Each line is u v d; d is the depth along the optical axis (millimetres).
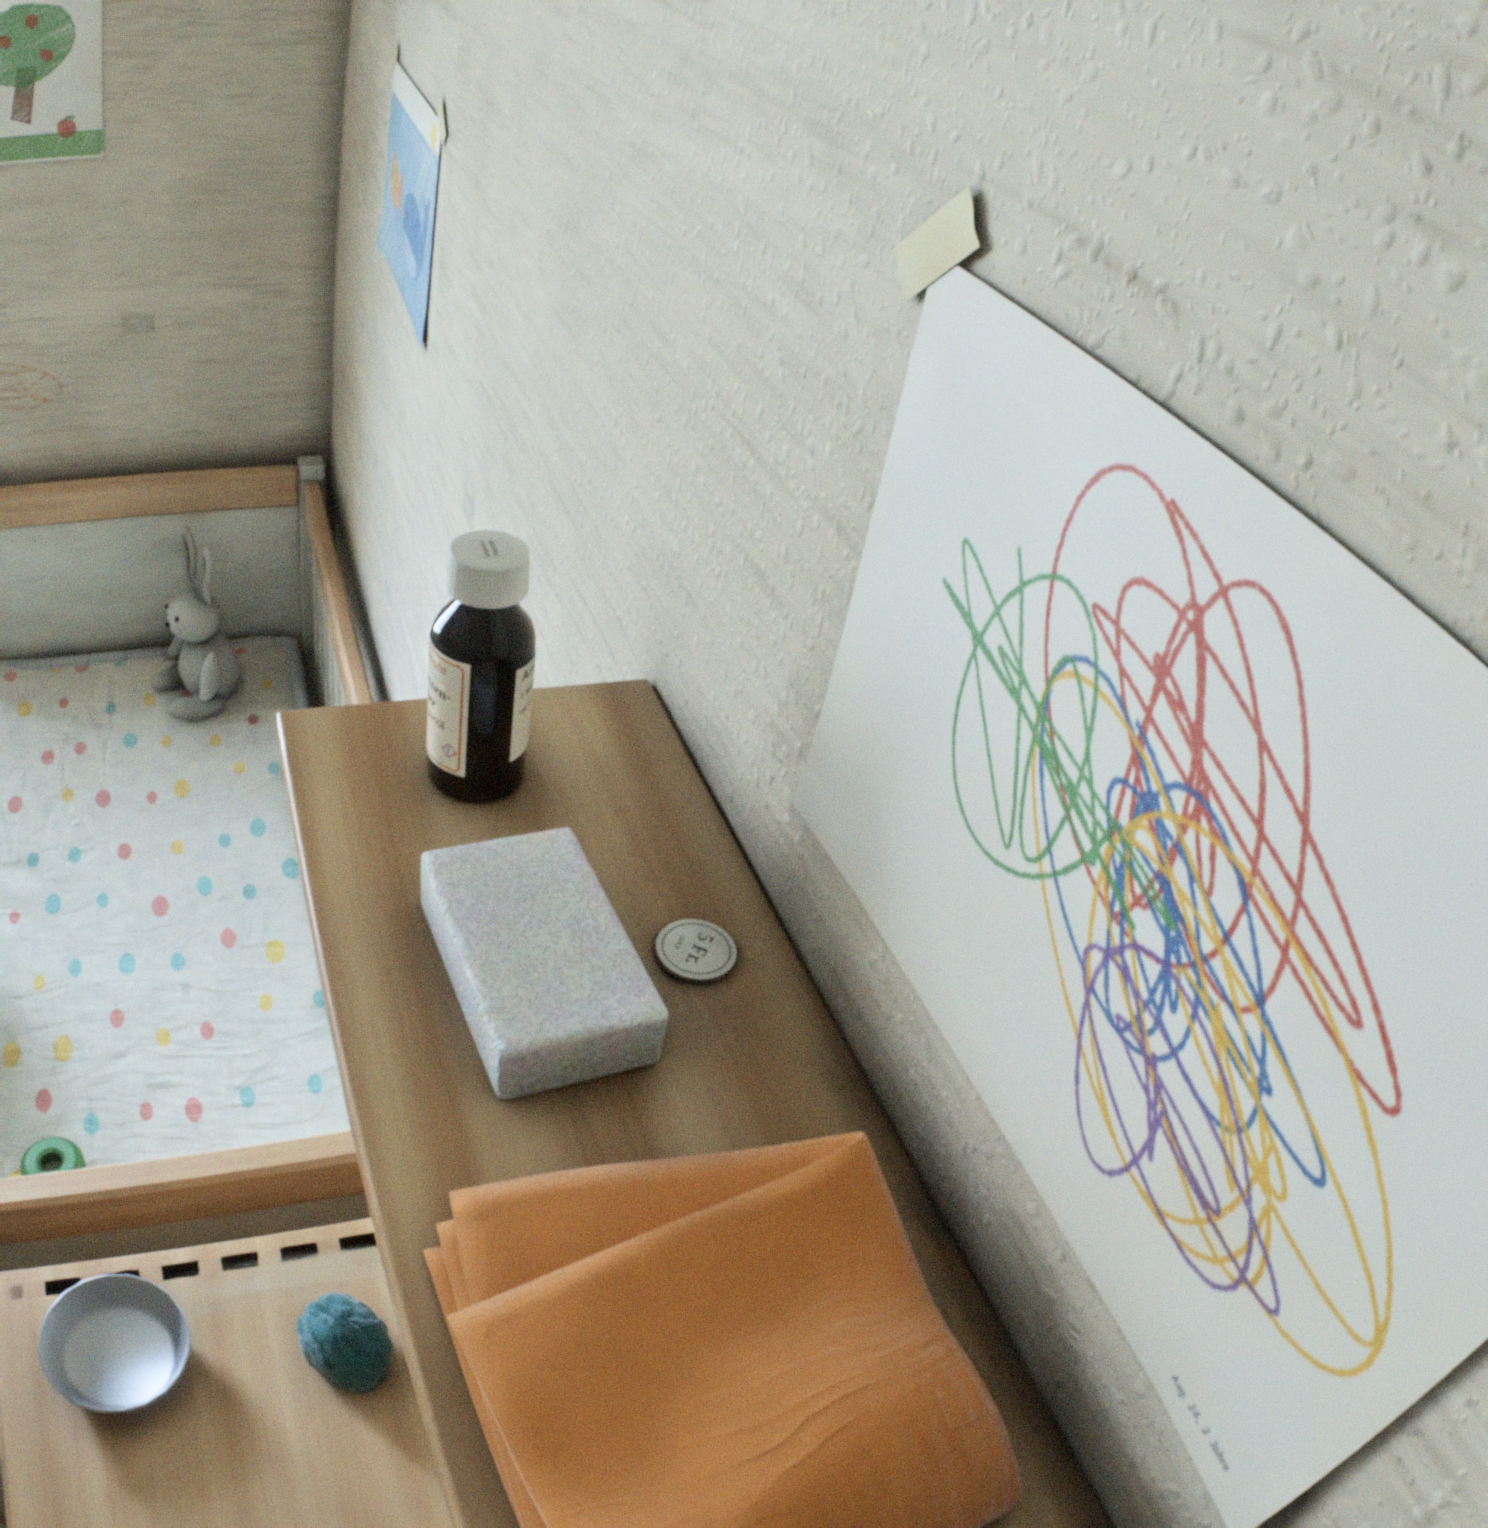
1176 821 292
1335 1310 253
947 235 350
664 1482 303
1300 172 233
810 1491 299
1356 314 227
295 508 1912
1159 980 303
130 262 1615
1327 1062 253
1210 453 269
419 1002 451
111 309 1647
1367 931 241
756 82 454
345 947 464
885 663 413
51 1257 961
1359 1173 245
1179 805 290
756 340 481
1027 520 334
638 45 561
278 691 1884
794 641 480
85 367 1684
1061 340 311
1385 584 229
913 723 401
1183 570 282
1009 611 346
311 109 1579
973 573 360
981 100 329
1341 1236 251
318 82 1557
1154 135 270
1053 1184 354
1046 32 298
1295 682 254
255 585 1969
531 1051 411
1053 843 338
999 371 337
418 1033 440
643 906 508
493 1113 420
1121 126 280
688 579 573
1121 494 298
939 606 379
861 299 405
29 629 1855
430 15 1011
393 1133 406
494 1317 338
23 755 1681
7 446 1706
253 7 1456
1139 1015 311
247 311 1732
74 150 1480
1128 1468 330
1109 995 322
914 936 415
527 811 540
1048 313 318
